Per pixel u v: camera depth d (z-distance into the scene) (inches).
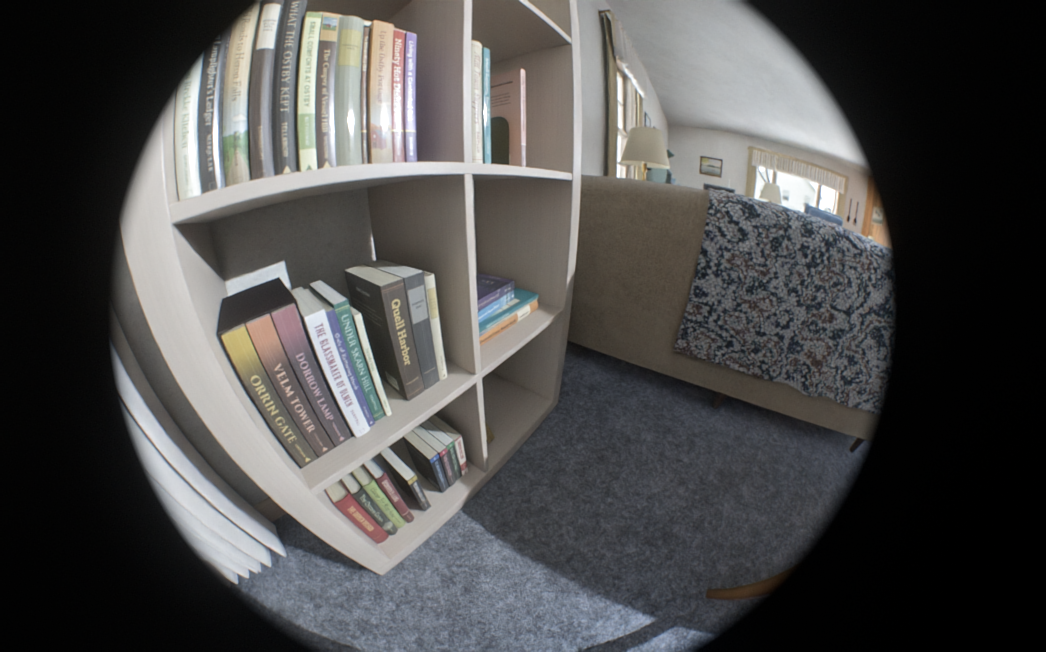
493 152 21.25
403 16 11.19
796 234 17.85
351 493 14.37
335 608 11.28
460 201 14.45
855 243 12.63
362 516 15.29
